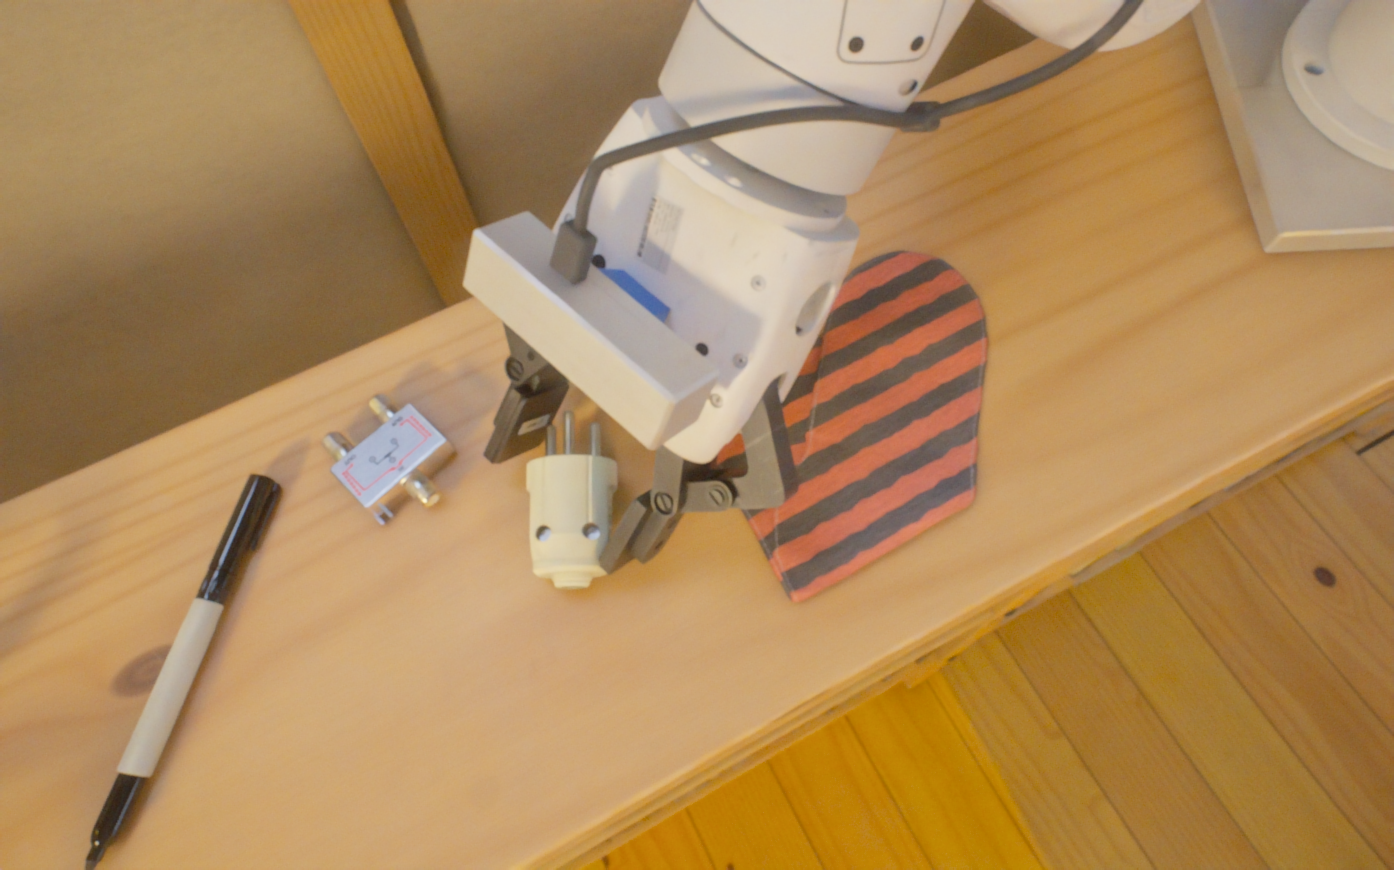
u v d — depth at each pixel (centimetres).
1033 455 43.7
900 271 47.5
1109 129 51.0
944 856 122.9
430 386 45.7
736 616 41.0
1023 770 126.8
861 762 127.5
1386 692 130.2
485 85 107.7
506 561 42.2
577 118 119.0
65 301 105.0
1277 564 137.2
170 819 38.4
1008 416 44.5
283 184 105.7
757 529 42.3
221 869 37.6
